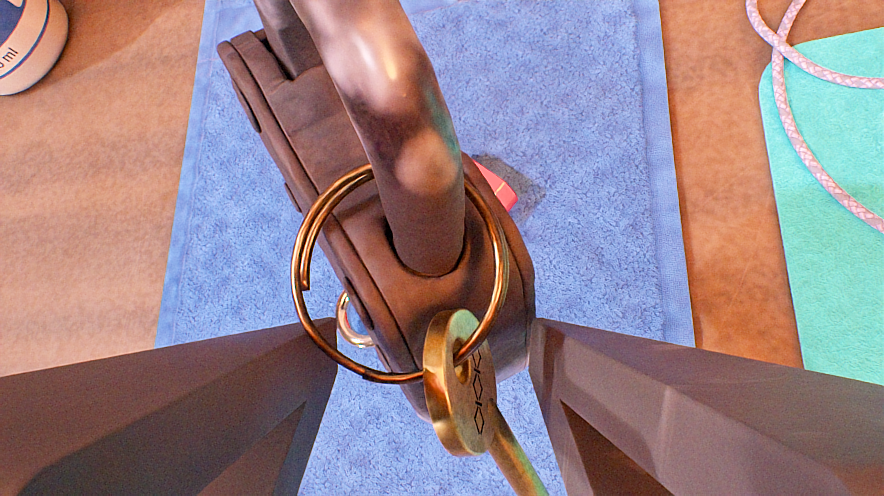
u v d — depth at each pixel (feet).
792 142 0.849
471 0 1.097
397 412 0.914
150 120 1.276
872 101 0.843
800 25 0.916
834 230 0.810
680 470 0.199
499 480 0.841
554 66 1.006
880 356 0.753
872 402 0.183
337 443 0.928
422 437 0.891
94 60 1.386
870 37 0.870
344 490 0.903
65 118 1.358
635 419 0.231
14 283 1.255
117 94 1.330
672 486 0.205
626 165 0.918
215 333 1.054
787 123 0.856
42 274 1.239
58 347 1.170
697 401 0.188
